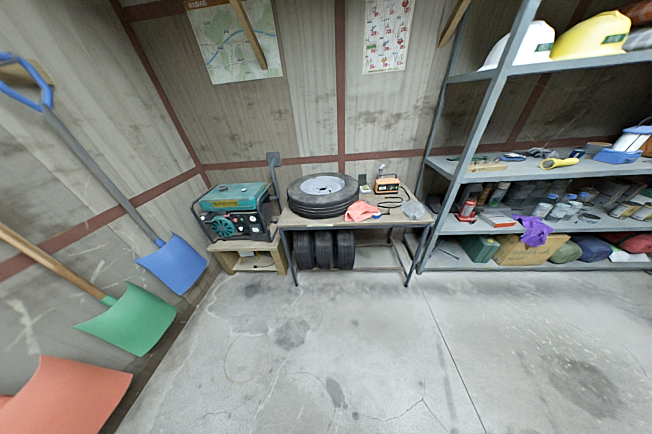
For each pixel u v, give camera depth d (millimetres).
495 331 1113
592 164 971
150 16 985
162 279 1070
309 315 1297
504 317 1175
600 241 1291
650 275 1325
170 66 1115
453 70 1041
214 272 1631
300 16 950
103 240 868
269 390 975
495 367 973
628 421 786
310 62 1061
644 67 982
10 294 619
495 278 1413
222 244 1449
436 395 904
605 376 908
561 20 900
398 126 1236
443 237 1711
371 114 1203
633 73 1000
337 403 911
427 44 983
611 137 1192
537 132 1204
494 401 870
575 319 1130
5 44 624
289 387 978
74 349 764
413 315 1235
